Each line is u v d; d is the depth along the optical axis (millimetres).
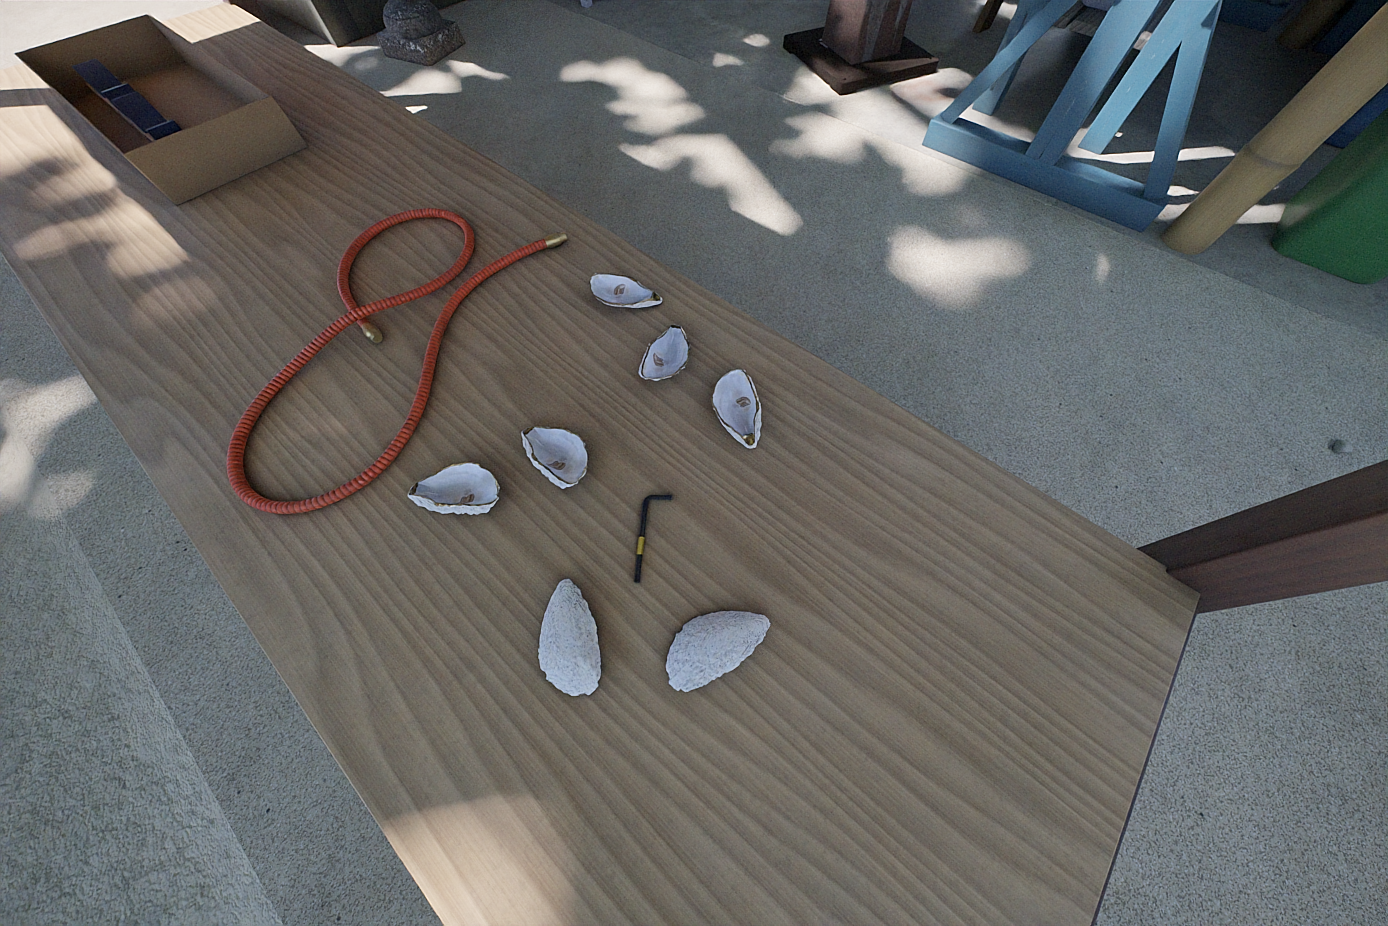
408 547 450
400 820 349
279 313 600
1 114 834
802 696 389
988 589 432
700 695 389
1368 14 1344
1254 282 946
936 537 456
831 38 1364
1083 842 343
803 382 547
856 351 858
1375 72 705
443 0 1577
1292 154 807
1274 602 642
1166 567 442
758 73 1369
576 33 1500
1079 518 465
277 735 565
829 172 1131
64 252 656
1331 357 852
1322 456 753
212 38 983
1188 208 958
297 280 629
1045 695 389
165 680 593
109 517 700
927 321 894
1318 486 353
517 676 396
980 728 378
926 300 922
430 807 353
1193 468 742
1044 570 440
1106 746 372
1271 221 1040
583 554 447
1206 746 560
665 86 1334
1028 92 1317
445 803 354
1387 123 864
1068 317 900
